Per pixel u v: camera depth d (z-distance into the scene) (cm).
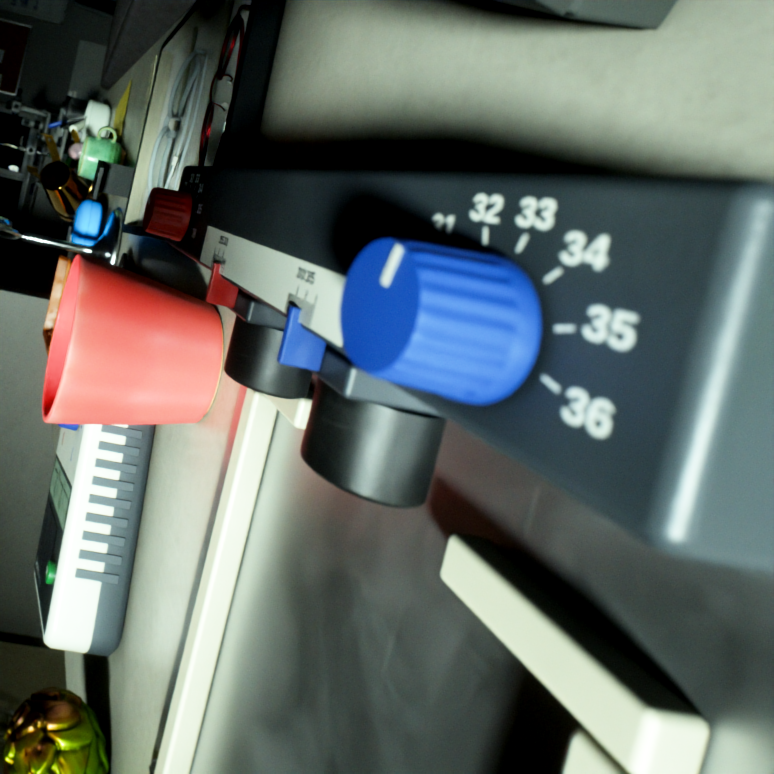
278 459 25.5
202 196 25.1
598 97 15.5
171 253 55.0
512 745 13.0
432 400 9.7
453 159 20.4
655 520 6.2
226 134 38.9
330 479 14.1
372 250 9.2
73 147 117.3
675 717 9.7
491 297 8.0
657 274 6.7
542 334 8.0
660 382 6.4
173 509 39.7
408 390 10.3
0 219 83.1
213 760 25.3
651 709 9.8
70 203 119.4
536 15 18.2
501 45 19.4
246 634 25.0
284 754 20.7
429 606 16.0
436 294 7.9
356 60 28.7
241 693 24.3
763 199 6.0
